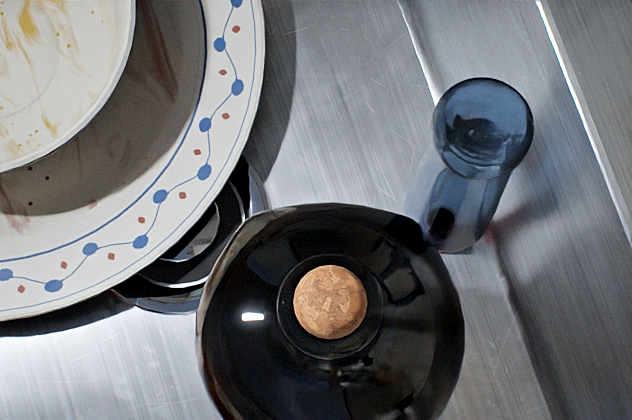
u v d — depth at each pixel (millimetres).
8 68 798
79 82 787
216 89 791
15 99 795
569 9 617
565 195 661
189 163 782
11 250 775
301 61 814
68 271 770
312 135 805
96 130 799
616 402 682
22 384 778
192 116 789
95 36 790
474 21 715
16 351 781
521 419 774
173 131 788
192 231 791
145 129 795
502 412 775
